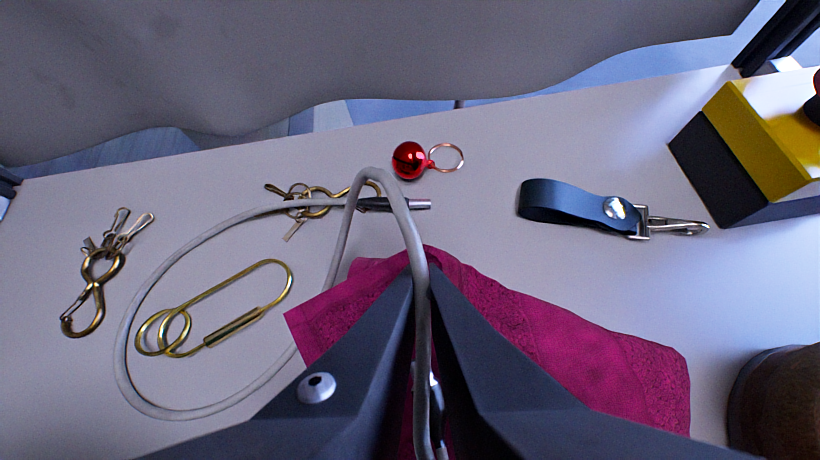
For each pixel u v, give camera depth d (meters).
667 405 0.135
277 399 0.050
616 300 0.180
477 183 0.219
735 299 0.176
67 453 0.164
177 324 0.190
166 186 0.235
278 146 0.245
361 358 0.059
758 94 0.169
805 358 0.134
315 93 0.252
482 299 0.162
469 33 0.205
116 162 0.499
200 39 0.189
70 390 0.177
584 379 0.139
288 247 0.207
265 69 0.221
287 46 0.215
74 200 0.235
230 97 0.224
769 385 0.140
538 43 0.216
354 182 0.135
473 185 0.219
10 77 0.204
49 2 0.171
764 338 0.167
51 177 0.246
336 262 0.174
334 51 0.224
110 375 0.179
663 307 0.177
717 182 0.190
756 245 0.188
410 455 0.145
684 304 0.177
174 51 0.189
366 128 0.248
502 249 0.197
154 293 0.199
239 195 0.228
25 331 0.194
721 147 0.184
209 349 0.182
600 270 0.188
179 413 0.165
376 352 0.060
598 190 0.211
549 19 0.202
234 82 0.217
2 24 0.183
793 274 0.180
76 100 0.228
